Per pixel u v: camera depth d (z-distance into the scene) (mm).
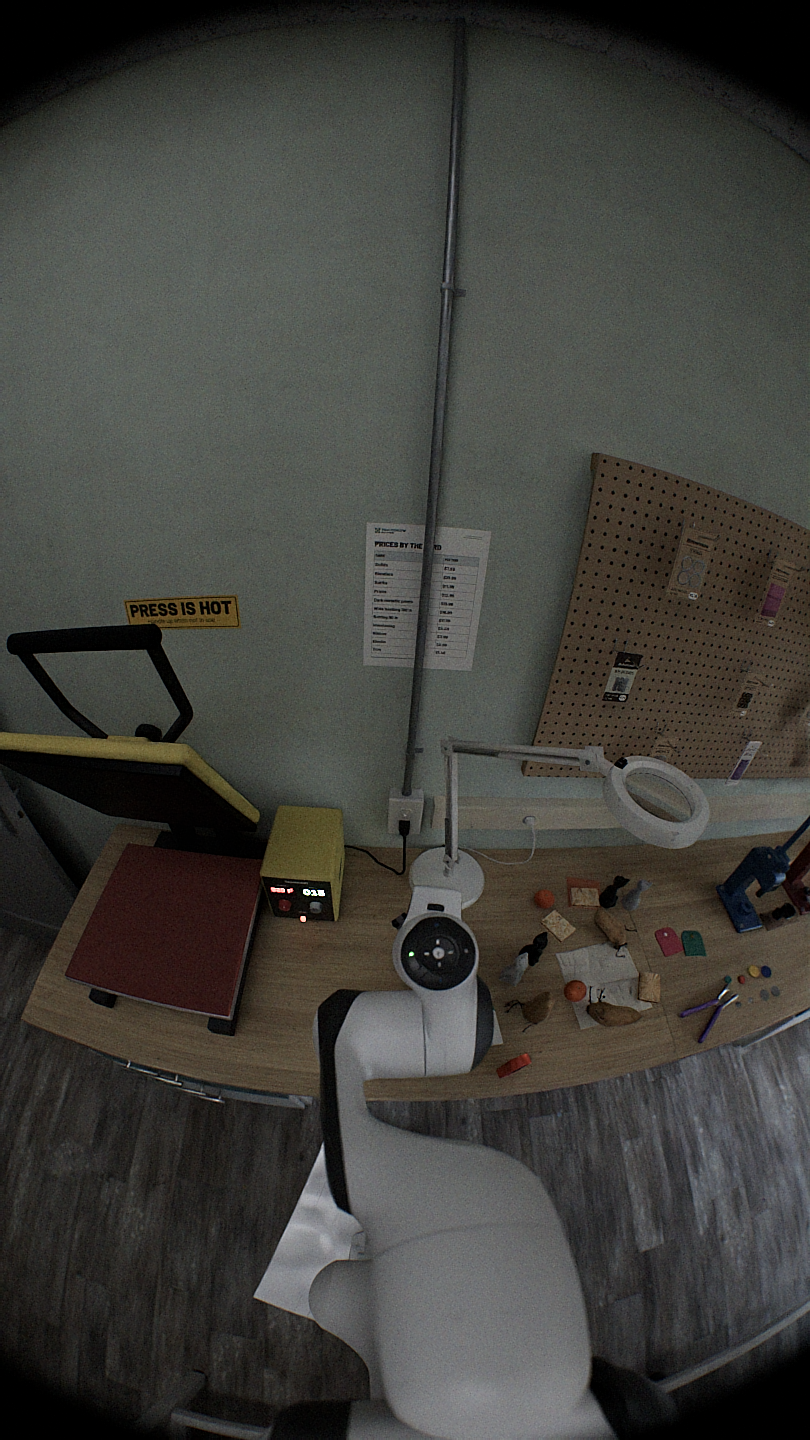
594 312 425
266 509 648
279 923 929
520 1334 51
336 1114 227
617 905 989
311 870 836
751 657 755
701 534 575
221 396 525
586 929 935
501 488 626
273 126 198
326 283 418
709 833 1163
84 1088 1010
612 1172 882
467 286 420
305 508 650
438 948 350
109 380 478
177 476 601
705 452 543
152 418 534
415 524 668
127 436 546
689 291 361
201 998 640
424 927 364
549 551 687
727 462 546
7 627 746
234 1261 614
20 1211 495
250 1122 1064
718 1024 676
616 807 517
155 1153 887
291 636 792
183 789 553
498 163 259
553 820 1039
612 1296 459
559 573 710
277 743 944
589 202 288
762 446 511
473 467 607
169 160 214
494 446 584
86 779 547
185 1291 472
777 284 290
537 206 310
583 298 412
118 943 698
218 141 205
